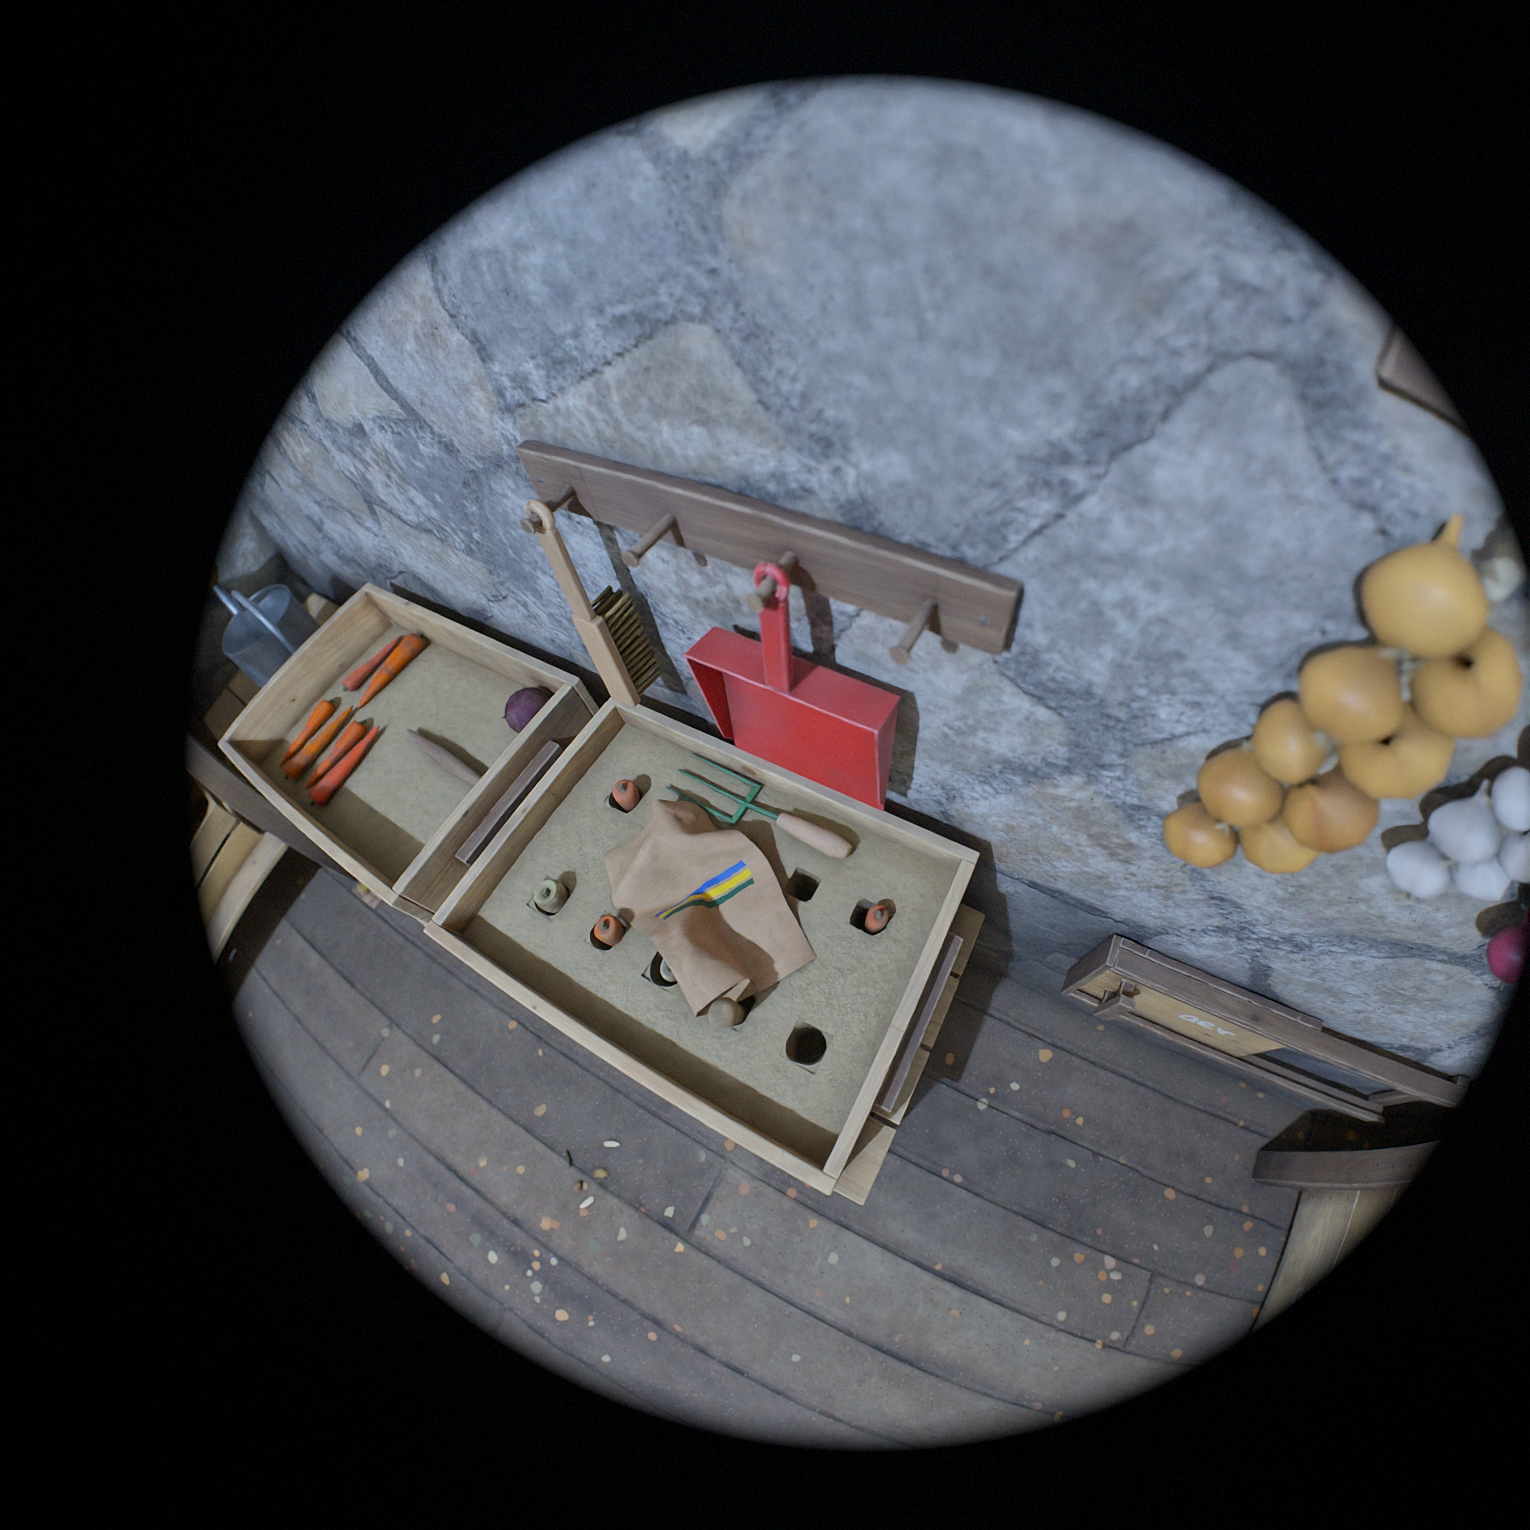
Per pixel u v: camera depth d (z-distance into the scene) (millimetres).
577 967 733
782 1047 688
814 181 280
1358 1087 928
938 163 250
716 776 875
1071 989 990
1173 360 283
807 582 524
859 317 335
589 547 676
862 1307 985
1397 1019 682
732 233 323
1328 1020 772
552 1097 1172
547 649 989
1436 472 252
